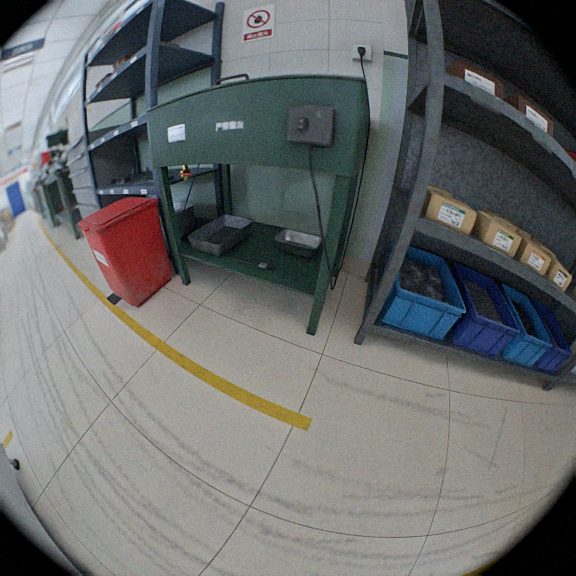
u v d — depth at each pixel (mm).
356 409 577
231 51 643
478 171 537
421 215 457
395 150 708
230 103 420
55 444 285
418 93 337
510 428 320
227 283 1077
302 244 988
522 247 313
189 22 460
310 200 1042
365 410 571
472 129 437
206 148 533
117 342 727
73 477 226
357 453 455
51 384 470
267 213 1200
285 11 407
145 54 417
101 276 1085
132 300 842
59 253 1347
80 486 213
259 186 1116
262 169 1045
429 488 294
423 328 637
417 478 339
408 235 476
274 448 484
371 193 879
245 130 458
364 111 378
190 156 570
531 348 383
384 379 659
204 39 604
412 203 426
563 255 339
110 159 1135
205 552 180
